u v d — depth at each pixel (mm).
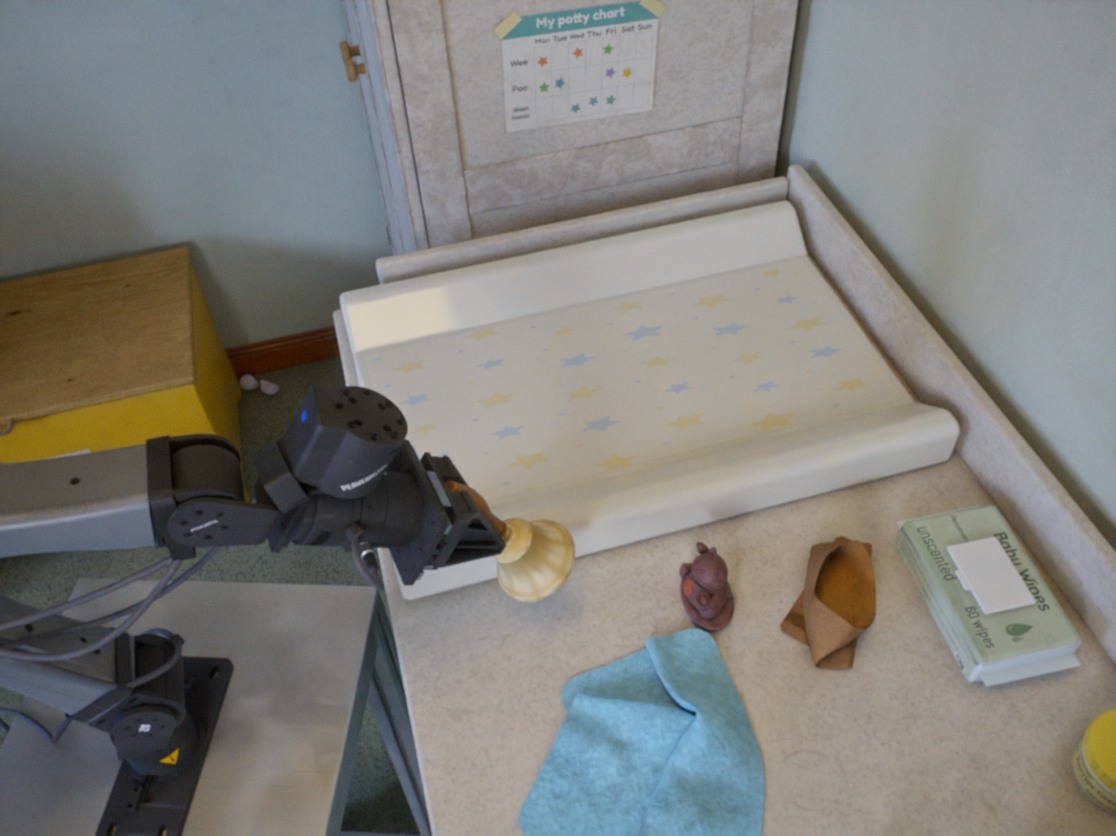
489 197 1343
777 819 847
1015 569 946
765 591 1000
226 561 2152
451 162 1288
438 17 1148
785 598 994
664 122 1339
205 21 1911
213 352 2236
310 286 2416
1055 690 915
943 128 1068
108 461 684
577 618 988
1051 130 908
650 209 1332
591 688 934
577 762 882
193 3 1882
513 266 1273
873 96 1190
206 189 2160
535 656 962
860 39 1189
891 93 1150
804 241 1364
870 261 1213
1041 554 999
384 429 711
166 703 834
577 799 862
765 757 884
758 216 1324
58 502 656
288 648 1012
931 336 1119
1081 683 919
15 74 1884
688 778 863
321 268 2388
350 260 2394
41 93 1922
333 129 2142
